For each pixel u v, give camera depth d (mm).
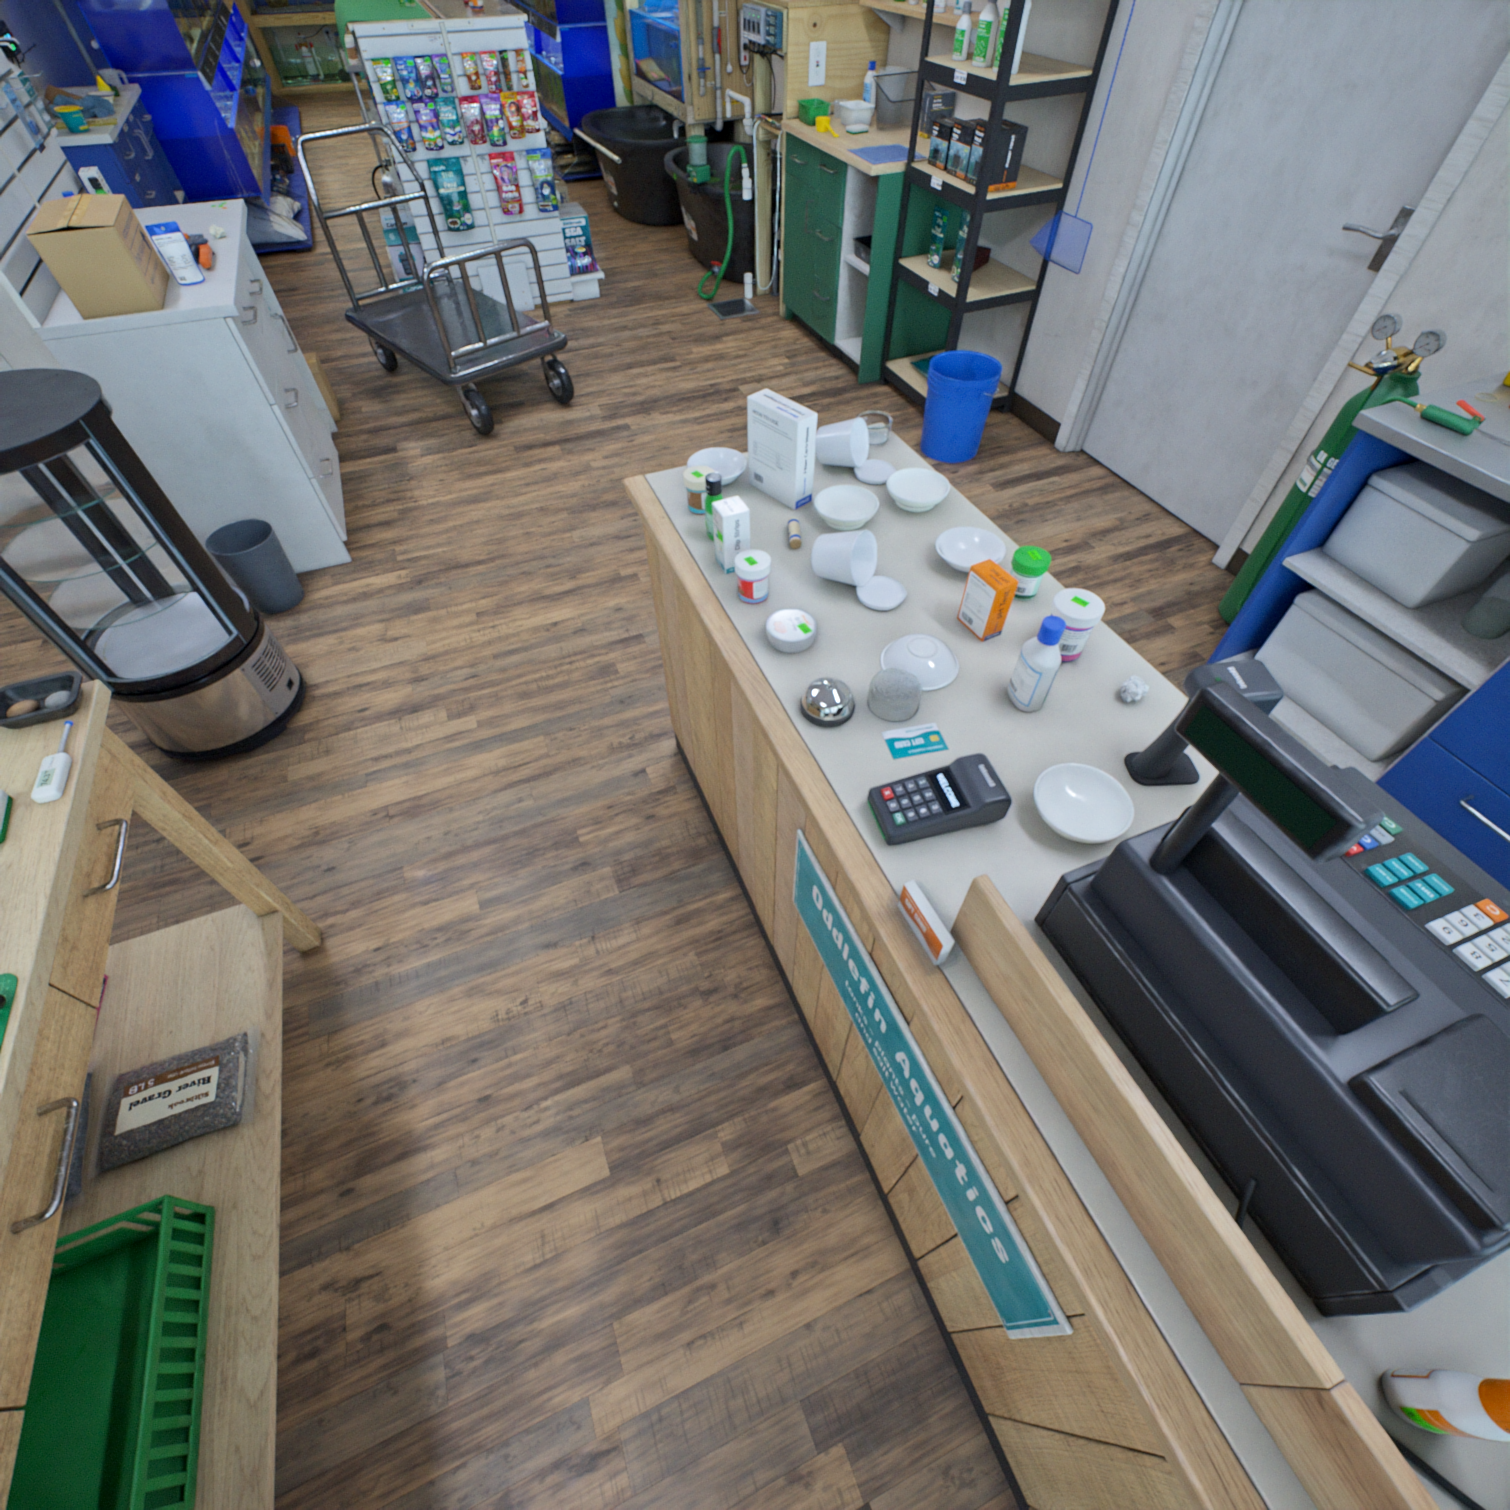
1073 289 3043
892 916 897
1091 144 2781
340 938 1860
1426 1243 555
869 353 3713
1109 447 3203
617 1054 1667
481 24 3602
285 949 1843
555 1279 1405
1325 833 533
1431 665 1892
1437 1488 585
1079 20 2688
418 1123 1582
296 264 5050
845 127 3562
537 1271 1414
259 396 2387
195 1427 1125
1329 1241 615
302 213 5626
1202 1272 617
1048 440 3413
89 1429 1135
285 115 7780
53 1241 866
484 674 2467
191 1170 1356
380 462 3365
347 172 6542
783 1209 1472
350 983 1784
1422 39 1931
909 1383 1305
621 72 5869
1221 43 2330
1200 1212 594
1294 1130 638
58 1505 1086
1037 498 3109
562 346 3534
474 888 1945
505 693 2409
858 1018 1167
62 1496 1091
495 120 3831
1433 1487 585
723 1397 1296
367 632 2611
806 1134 1558
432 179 3900
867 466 1565
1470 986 647
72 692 1178
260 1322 1215
